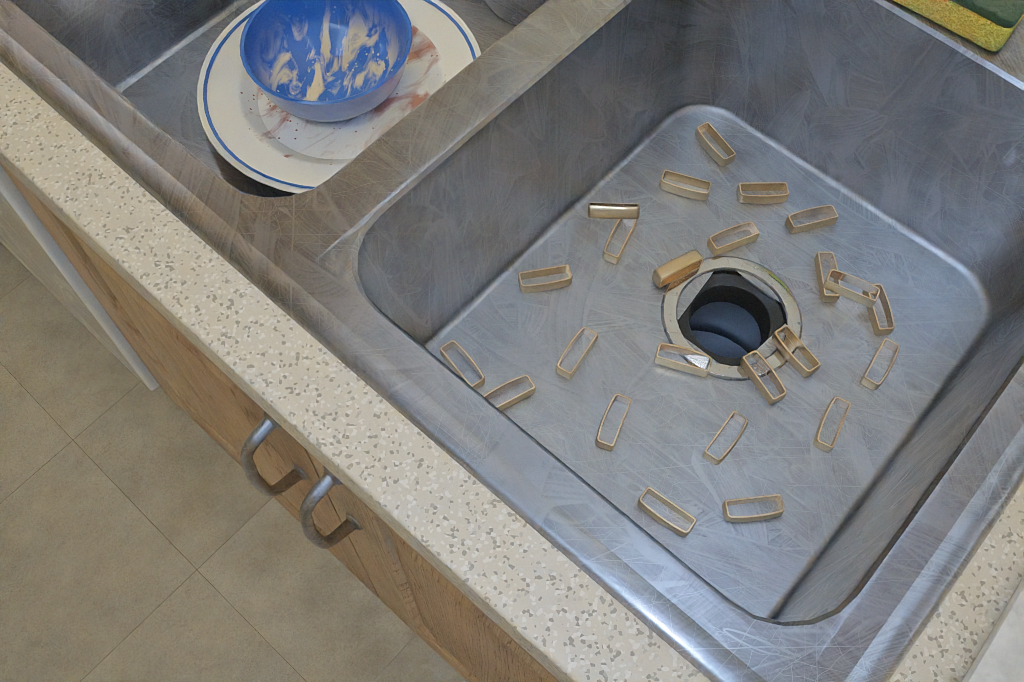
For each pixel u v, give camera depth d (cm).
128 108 65.5
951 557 51.8
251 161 83.7
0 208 112.7
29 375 157.3
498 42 68.5
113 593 141.4
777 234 83.2
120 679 135.9
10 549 144.1
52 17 80.2
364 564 112.8
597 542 52.2
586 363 77.5
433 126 65.0
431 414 55.4
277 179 82.6
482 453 54.3
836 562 62.5
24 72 66.8
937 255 82.3
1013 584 51.6
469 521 53.0
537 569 51.8
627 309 79.7
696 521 71.7
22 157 63.9
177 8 89.9
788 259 82.1
